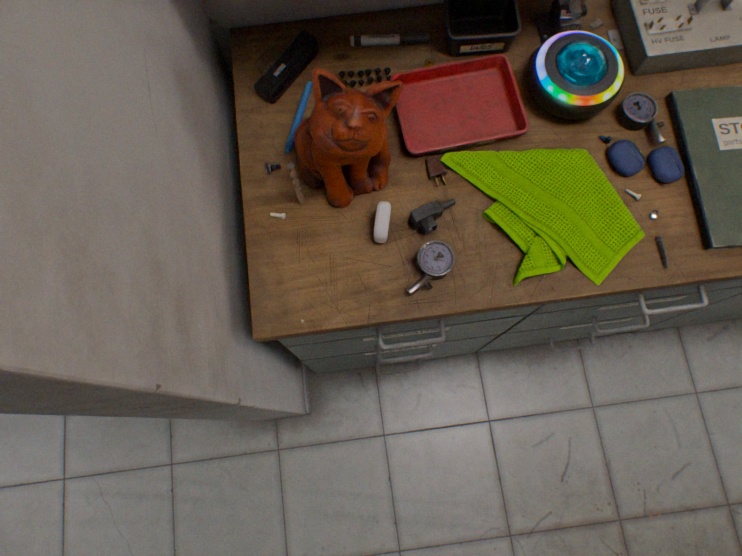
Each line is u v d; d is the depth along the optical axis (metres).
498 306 0.815
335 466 1.609
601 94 0.829
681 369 1.670
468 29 0.940
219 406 0.783
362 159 0.759
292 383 1.388
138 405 0.597
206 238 0.734
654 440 1.616
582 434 1.624
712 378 1.662
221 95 0.960
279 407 1.143
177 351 0.562
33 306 0.323
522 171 0.856
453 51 0.913
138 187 0.513
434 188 0.866
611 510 1.567
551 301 0.825
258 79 0.924
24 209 0.326
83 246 0.393
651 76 0.915
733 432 1.619
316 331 0.810
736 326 1.703
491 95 0.905
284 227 0.852
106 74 0.473
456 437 1.626
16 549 1.562
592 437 1.621
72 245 0.377
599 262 0.826
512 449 1.615
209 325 0.694
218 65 0.968
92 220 0.412
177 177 0.640
